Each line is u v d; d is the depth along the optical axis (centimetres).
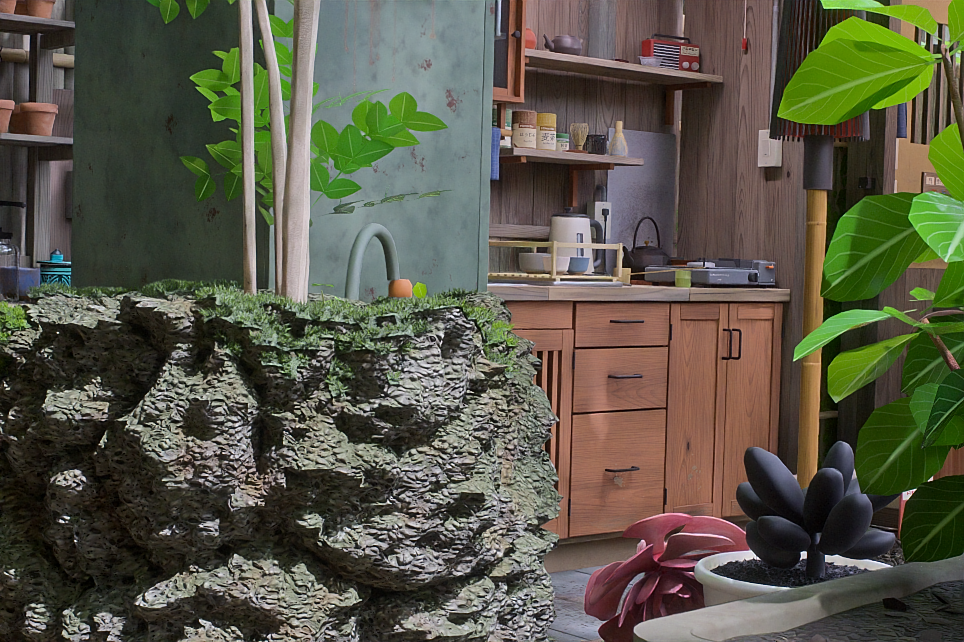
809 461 342.1
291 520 67.2
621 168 541.3
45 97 404.8
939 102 657.5
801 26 334.8
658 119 555.1
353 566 67.9
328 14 218.1
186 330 67.6
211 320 67.0
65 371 69.6
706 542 91.6
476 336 70.6
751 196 536.3
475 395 70.7
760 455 77.9
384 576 68.6
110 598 69.0
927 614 56.2
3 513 73.7
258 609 66.4
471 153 235.8
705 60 551.2
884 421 61.1
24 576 70.4
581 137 520.1
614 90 540.5
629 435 479.5
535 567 74.6
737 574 78.4
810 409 341.6
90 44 252.1
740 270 512.9
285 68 86.7
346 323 68.3
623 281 522.9
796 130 333.1
